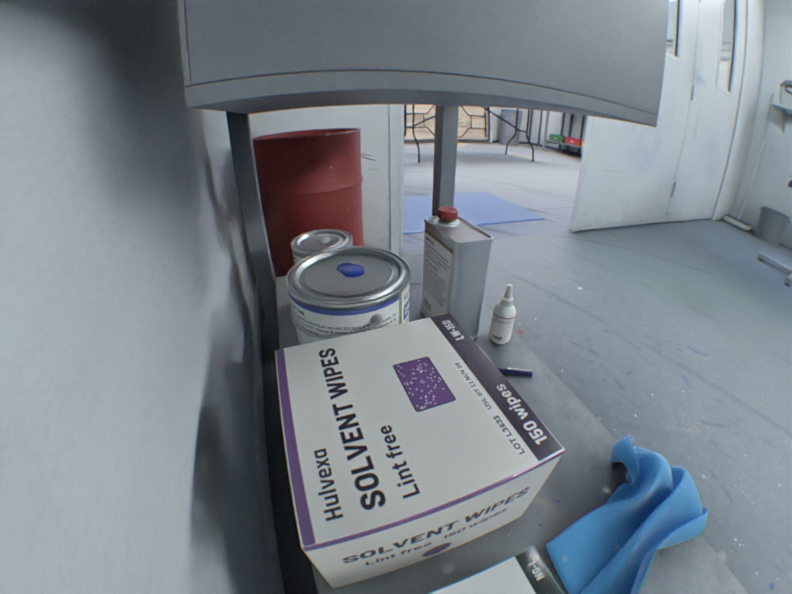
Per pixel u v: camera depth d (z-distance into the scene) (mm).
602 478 310
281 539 425
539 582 180
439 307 530
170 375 261
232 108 235
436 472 211
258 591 289
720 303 972
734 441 486
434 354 318
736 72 1386
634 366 730
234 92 151
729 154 1764
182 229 361
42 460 89
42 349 107
